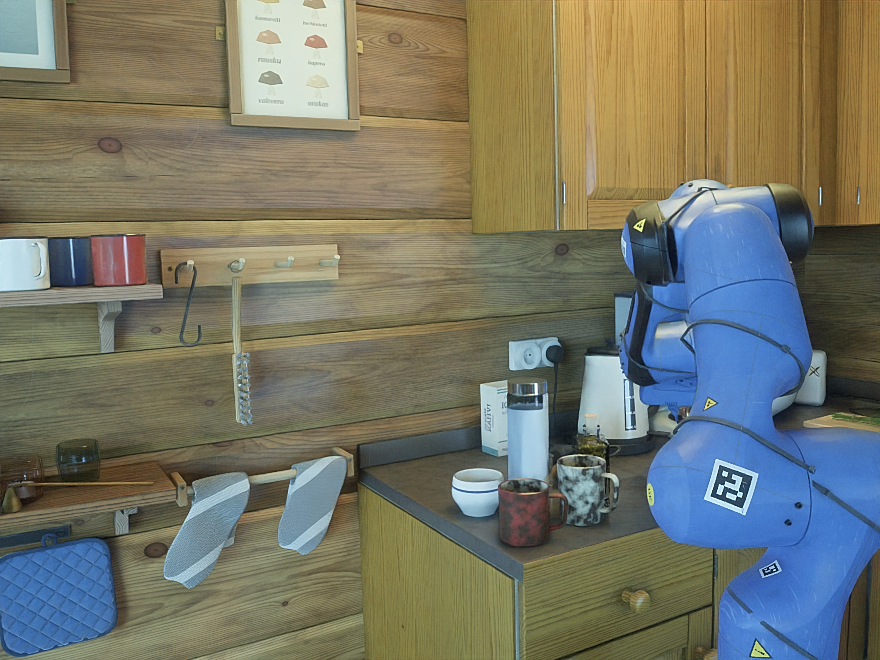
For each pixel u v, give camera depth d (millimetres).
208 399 1513
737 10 1682
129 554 1461
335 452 1622
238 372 1481
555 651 1197
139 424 1453
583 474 1278
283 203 1555
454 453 1767
